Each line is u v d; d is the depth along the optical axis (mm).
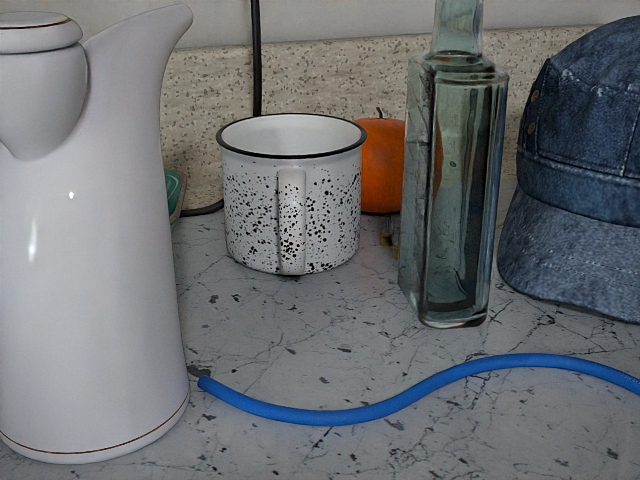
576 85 483
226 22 619
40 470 323
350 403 365
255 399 357
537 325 428
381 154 528
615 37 490
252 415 357
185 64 601
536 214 486
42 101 277
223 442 340
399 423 351
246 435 344
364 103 658
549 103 507
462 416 356
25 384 312
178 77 603
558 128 484
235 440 341
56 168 295
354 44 638
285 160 444
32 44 268
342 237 480
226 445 338
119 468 324
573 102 481
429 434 344
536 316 437
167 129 617
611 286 429
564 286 438
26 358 307
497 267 492
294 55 624
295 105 641
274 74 625
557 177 476
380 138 531
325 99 646
